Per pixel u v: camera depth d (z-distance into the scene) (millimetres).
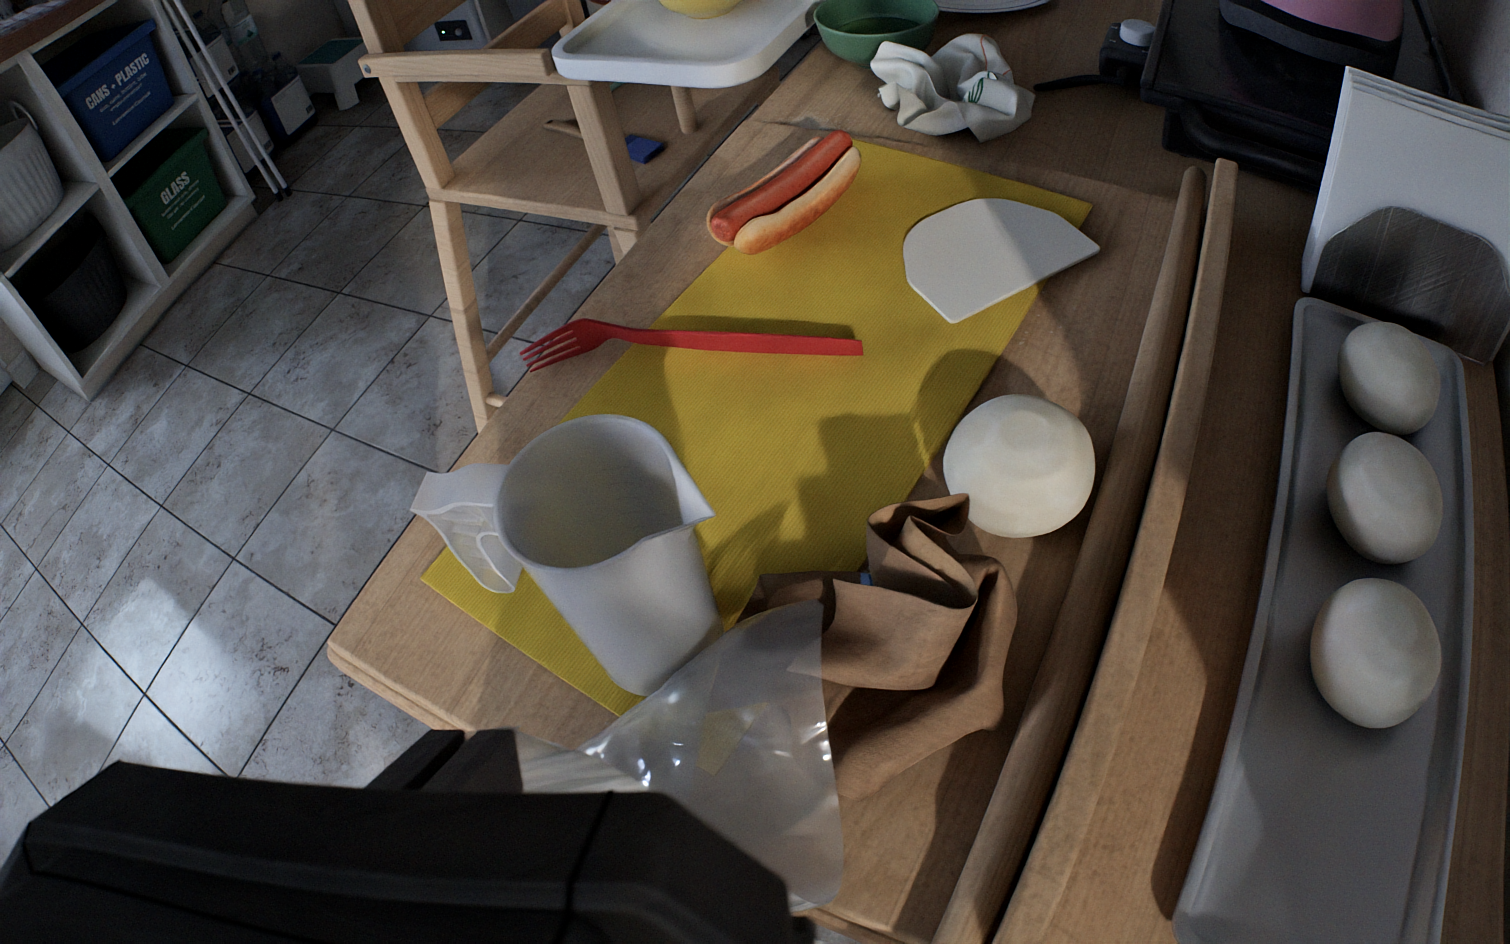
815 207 564
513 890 87
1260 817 334
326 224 2168
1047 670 361
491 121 2339
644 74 763
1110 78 646
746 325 536
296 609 1409
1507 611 360
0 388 2094
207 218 2139
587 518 383
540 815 102
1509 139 353
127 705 1327
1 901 73
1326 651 343
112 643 1420
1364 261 466
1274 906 307
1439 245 422
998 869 314
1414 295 459
